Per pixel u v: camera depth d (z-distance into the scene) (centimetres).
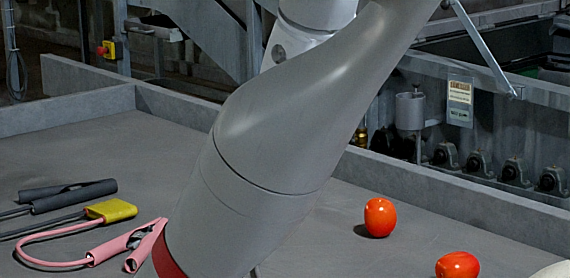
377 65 64.8
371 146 330.6
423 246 182.3
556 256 176.6
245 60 375.2
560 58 369.6
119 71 432.3
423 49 324.1
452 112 300.8
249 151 70.4
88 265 176.8
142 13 695.3
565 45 366.9
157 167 230.9
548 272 145.8
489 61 283.2
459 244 182.8
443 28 327.3
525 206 180.6
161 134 257.3
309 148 69.1
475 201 189.6
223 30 381.3
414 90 318.3
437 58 306.7
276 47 102.4
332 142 69.3
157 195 212.3
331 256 178.9
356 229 191.1
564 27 361.8
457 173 304.5
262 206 72.6
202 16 389.2
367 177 212.1
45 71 323.4
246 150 70.5
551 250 177.8
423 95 304.1
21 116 259.8
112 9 722.1
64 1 769.1
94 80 298.6
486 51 283.3
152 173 226.7
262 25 369.3
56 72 317.3
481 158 297.8
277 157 69.8
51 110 265.1
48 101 264.1
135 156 239.5
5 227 196.4
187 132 258.5
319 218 197.1
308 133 68.4
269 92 70.1
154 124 266.7
